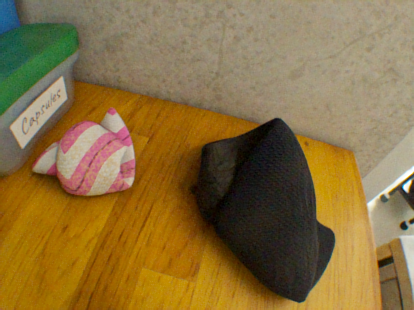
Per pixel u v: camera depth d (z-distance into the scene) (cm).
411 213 128.0
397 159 26.0
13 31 18.6
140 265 14.4
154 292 13.3
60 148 14.6
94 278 13.0
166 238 16.2
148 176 19.8
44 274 12.1
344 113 23.3
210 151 16.4
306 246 13.0
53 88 19.1
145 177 19.6
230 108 26.8
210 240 16.7
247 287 14.4
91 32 22.2
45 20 21.4
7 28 19.3
